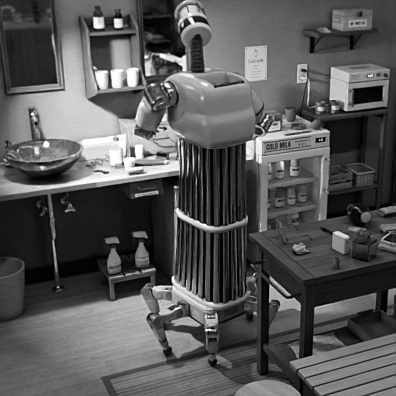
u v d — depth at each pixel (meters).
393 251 3.163
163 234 4.474
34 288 4.433
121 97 4.323
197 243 3.584
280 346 3.479
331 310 4.194
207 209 3.441
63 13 4.010
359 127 5.123
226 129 3.259
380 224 3.455
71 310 4.191
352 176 4.955
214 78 3.354
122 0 4.117
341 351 3.016
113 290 4.266
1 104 4.051
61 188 3.828
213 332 3.510
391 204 5.451
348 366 2.929
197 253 3.610
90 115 4.285
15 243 4.382
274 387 2.793
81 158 4.219
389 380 2.832
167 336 3.938
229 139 3.290
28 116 4.137
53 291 4.397
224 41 4.464
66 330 3.993
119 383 3.550
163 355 3.771
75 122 4.263
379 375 2.862
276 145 4.297
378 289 3.170
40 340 3.901
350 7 4.742
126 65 4.264
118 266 4.267
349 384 2.808
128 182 3.975
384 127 4.869
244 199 3.513
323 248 3.211
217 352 3.797
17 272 4.003
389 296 4.346
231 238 3.525
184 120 3.317
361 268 3.043
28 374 3.617
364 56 4.924
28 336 3.937
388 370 2.893
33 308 4.212
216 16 4.384
